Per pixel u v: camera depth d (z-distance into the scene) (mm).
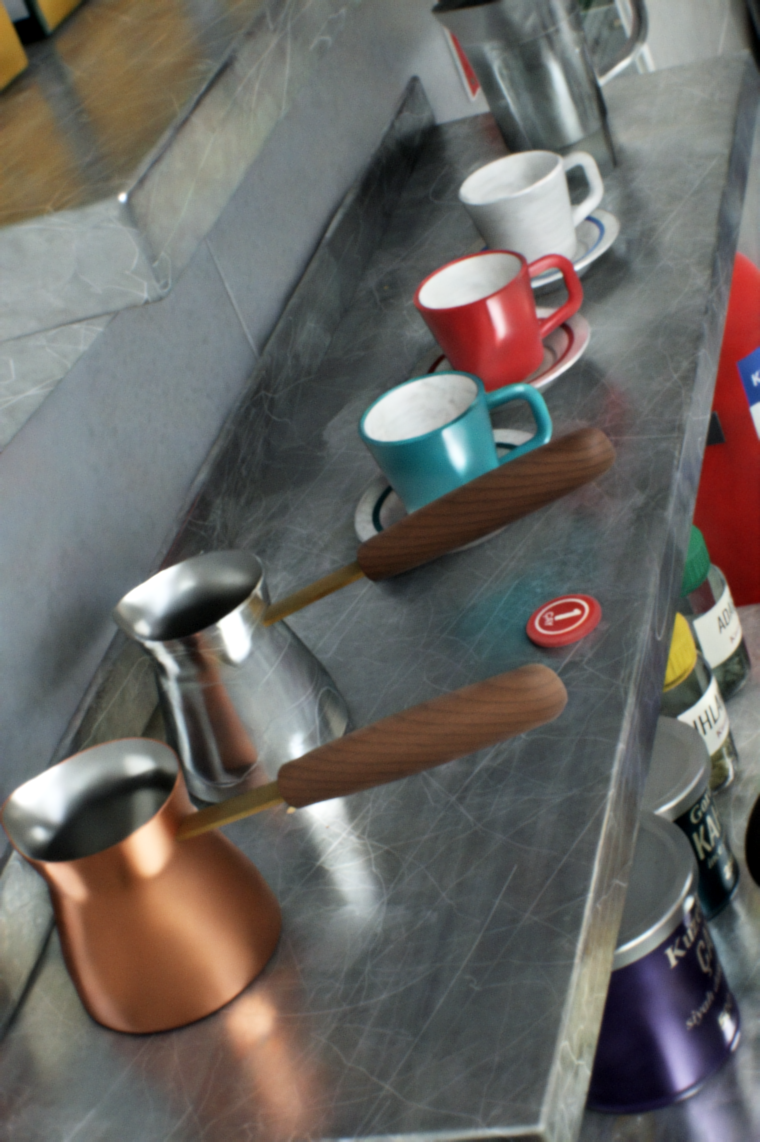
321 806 836
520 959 719
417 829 801
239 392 1123
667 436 979
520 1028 690
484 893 756
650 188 1229
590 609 875
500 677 651
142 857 728
